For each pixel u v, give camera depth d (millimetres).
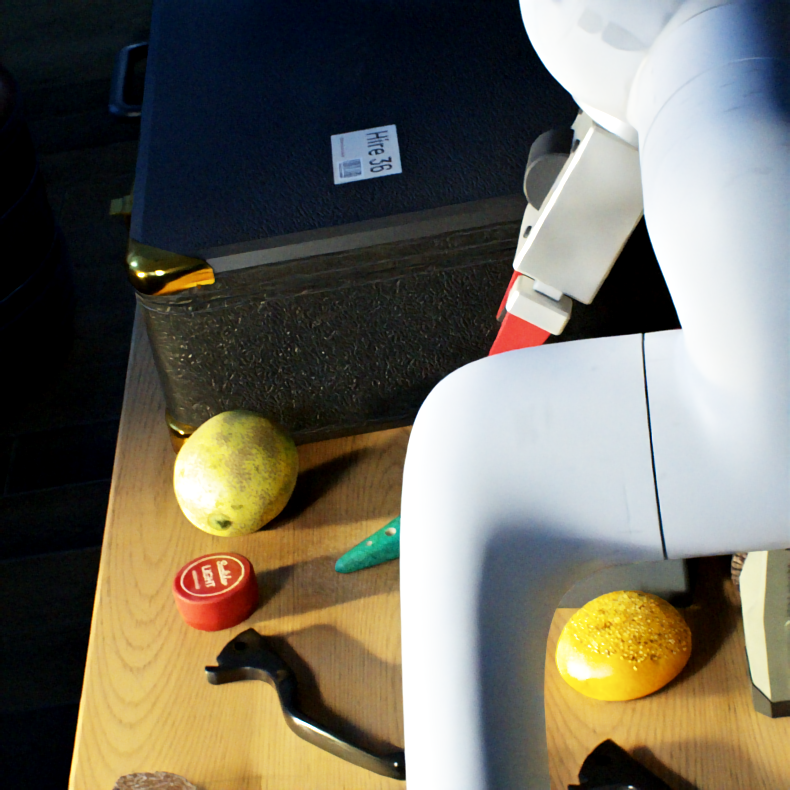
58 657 2728
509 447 729
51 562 2907
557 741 1170
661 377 729
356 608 1298
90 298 3519
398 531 1321
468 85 1523
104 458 3103
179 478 1355
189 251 1382
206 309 1391
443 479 730
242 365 1414
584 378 735
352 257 1377
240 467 1339
